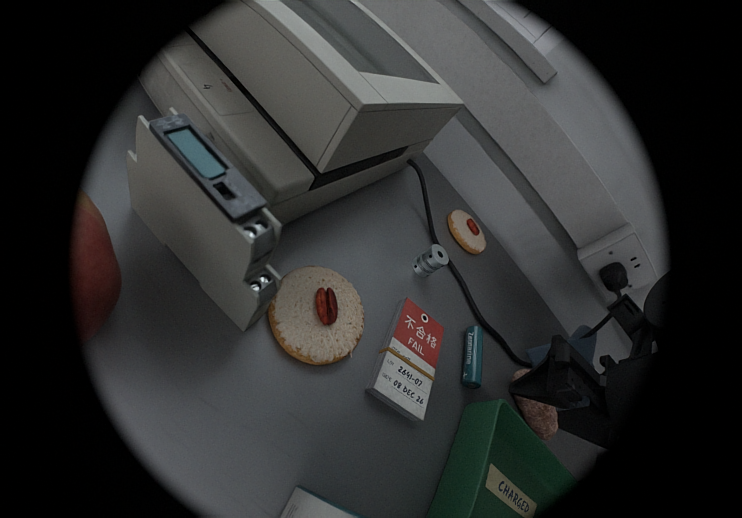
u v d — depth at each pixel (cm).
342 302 20.0
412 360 21.3
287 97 16.1
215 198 9.8
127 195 15.7
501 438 23.8
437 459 19.6
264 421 14.7
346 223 26.3
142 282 14.2
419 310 24.5
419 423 20.3
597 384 20.0
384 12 36.1
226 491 11.9
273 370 16.3
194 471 11.6
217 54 17.3
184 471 11.3
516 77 32.1
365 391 19.1
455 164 44.9
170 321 14.3
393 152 25.9
